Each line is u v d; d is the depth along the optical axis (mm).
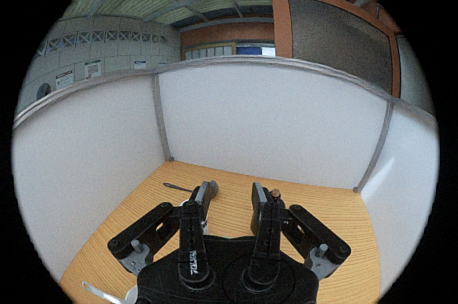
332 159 555
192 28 1749
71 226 230
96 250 276
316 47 421
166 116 754
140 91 581
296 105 513
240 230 472
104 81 358
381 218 271
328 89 425
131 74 468
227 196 633
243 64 501
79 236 255
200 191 114
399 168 224
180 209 94
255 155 693
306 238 63
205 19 1528
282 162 661
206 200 115
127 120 548
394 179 250
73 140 284
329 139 520
